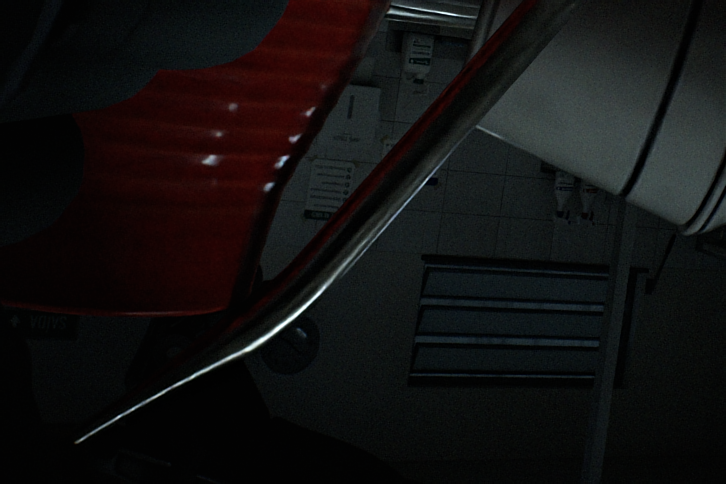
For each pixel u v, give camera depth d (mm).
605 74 370
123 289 210
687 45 366
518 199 6602
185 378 226
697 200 384
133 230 209
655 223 6979
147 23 87
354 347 6257
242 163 216
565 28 370
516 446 6681
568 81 373
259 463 610
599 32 369
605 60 369
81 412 5705
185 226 213
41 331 5609
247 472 560
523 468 6555
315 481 579
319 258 226
